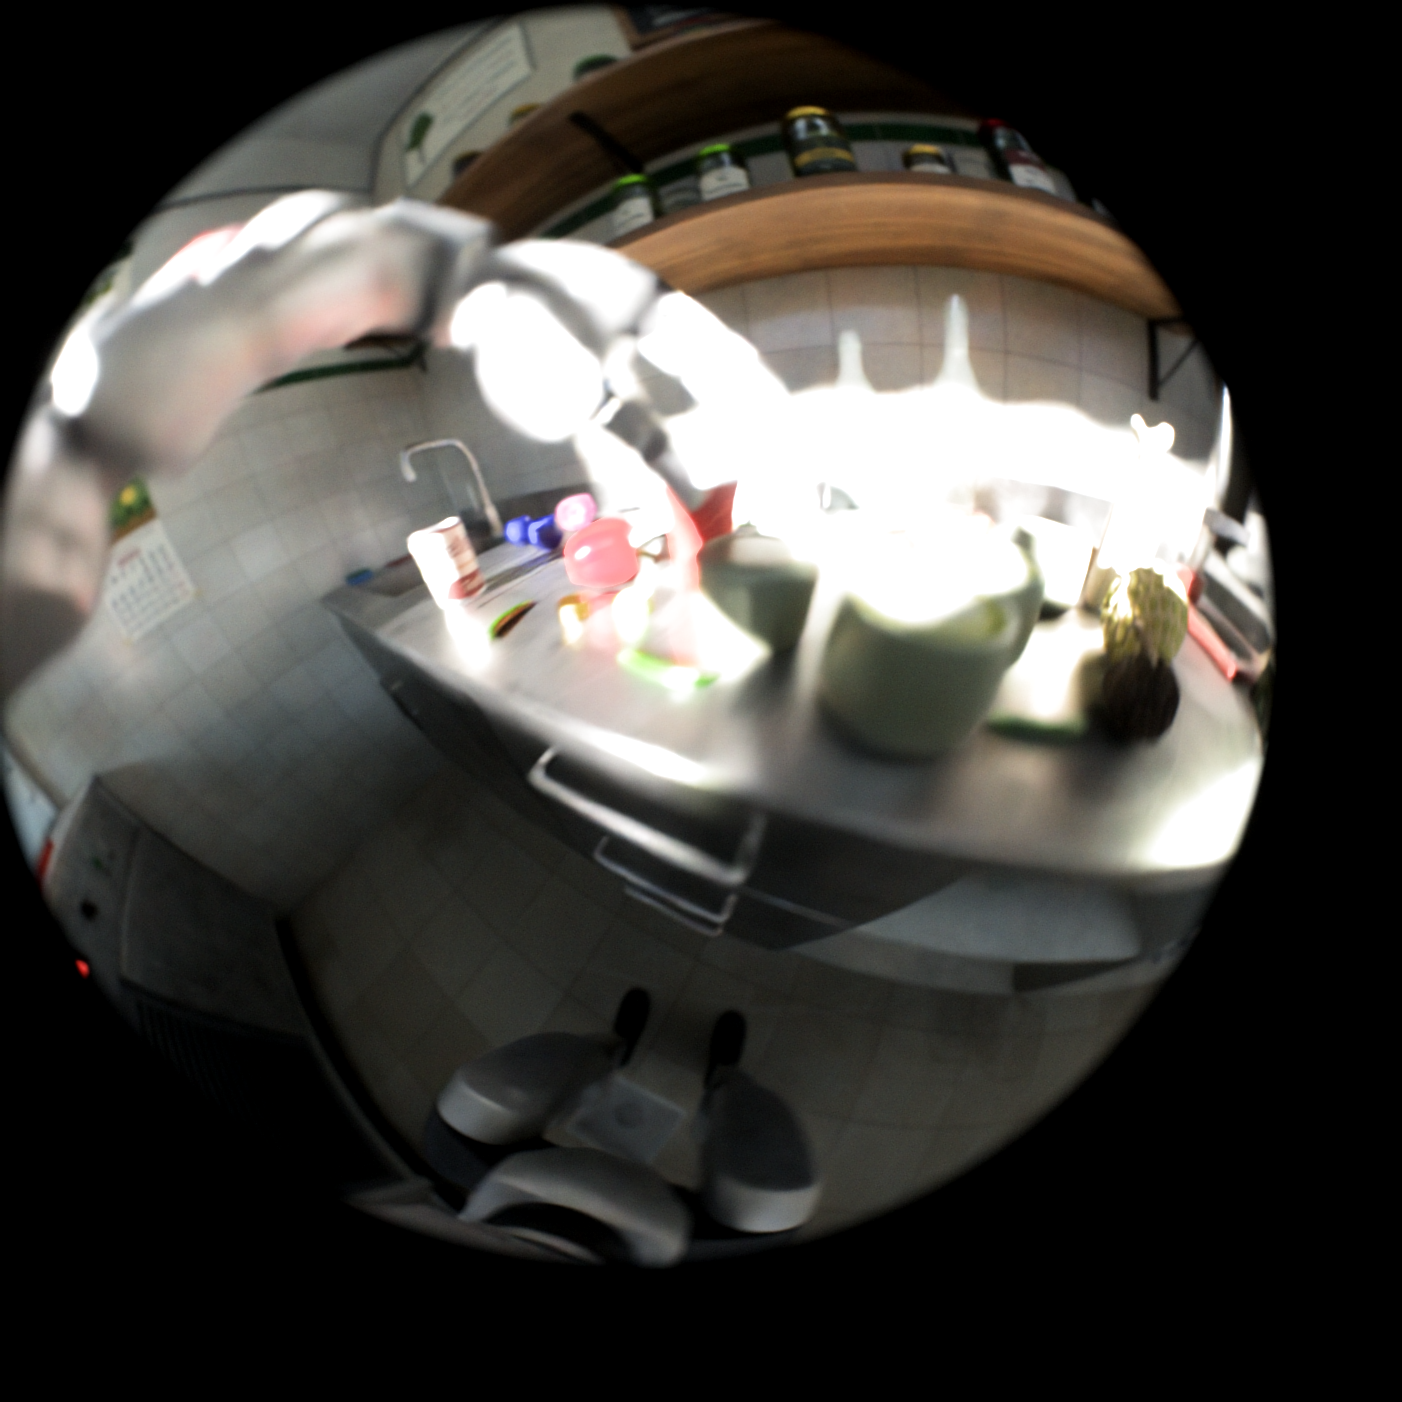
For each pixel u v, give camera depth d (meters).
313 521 0.734
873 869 0.140
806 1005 0.426
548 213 0.370
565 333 0.111
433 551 0.361
